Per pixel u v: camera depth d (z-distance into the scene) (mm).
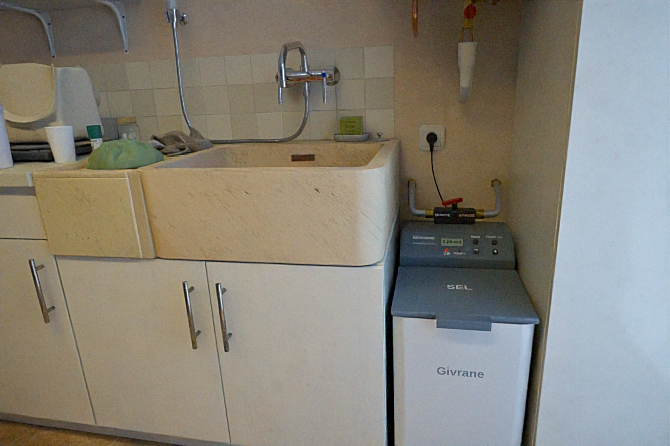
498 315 988
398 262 1523
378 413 1115
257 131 1583
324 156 1415
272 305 1085
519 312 996
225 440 1248
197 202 1031
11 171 1124
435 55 1395
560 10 902
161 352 1201
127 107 1657
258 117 1566
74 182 1081
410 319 1031
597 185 855
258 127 1577
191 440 1365
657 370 938
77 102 1402
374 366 1077
